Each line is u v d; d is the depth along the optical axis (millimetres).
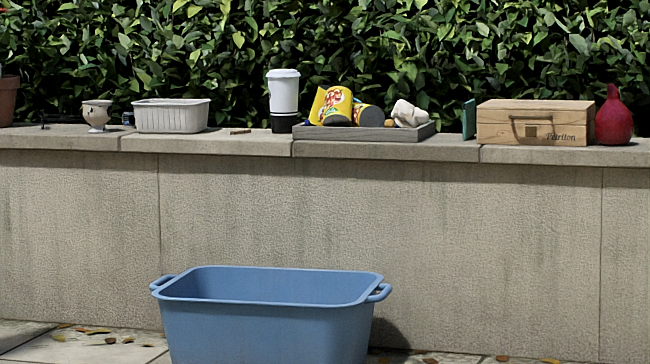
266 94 4081
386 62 3987
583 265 3385
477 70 3840
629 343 3378
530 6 3775
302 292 3520
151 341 3673
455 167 3449
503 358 3451
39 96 4353
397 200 3509
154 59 4177
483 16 3933
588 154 3311
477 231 3455
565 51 3731
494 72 3885
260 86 4189
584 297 3396
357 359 3304
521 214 3414
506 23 3739
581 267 3387
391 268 3541
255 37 3993
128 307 3795
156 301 3765
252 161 3616
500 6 3914
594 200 3353
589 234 3369
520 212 3414
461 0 3834
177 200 3700
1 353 3575
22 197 3848
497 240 3443
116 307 3807
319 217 3581
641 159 3273
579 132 3343
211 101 4125
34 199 3837
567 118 3347
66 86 4199
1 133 3806
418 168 3479
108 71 4246
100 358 3514
